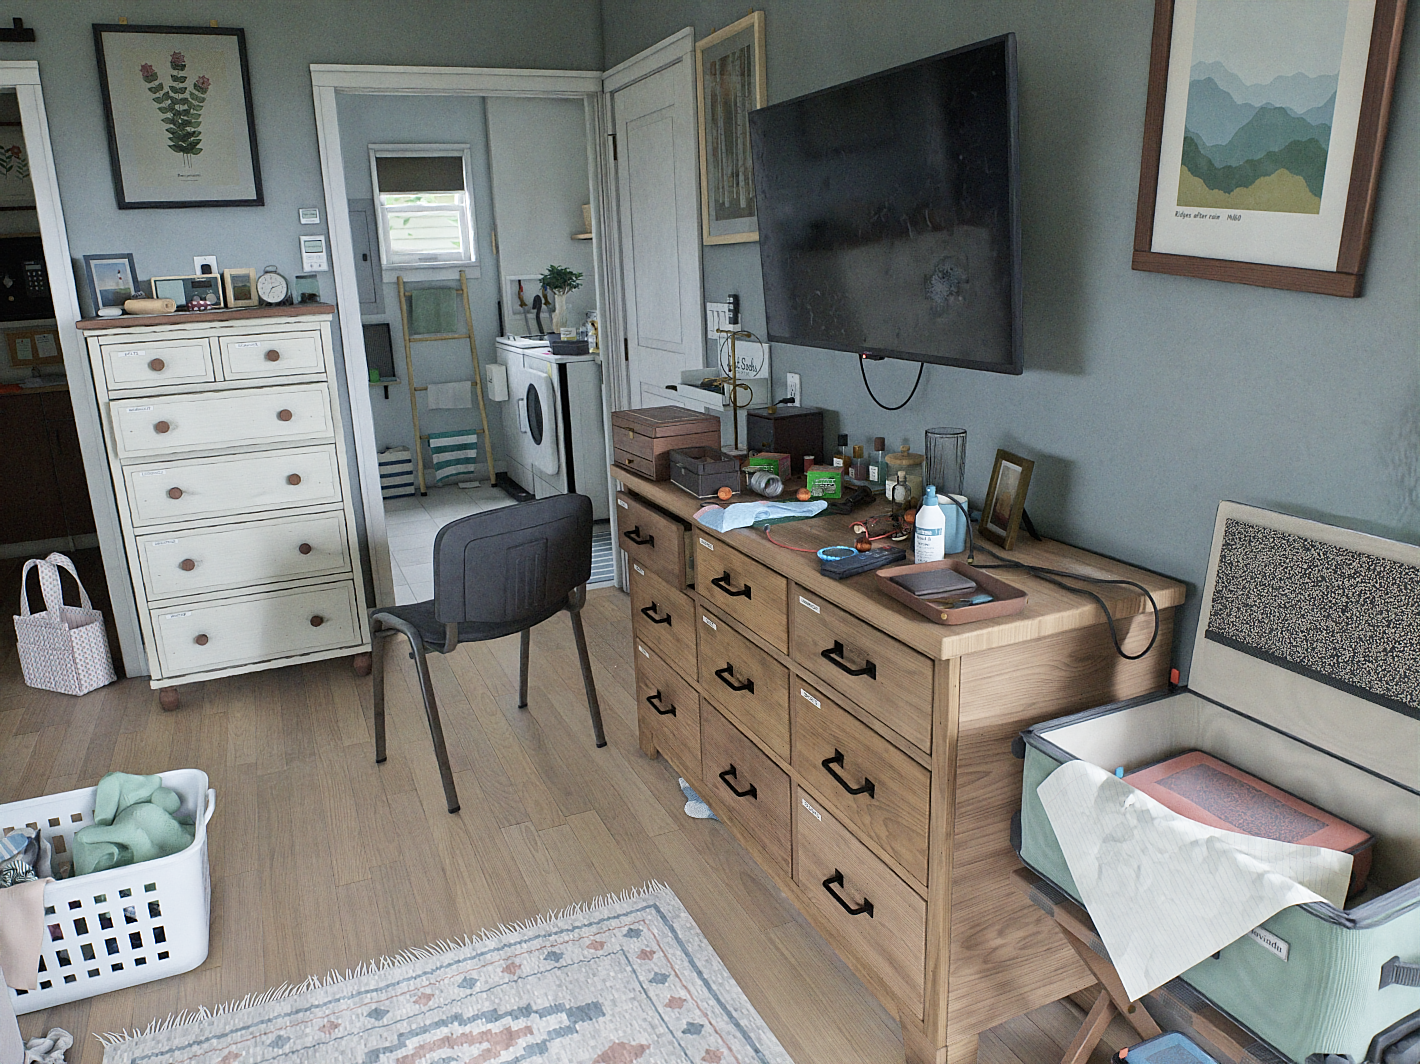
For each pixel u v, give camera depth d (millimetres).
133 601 3634
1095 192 1764
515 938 2187
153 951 2058
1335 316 1396
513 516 2580
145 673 3704
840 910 1964
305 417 3297
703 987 2020
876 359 2179
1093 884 1288
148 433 3117
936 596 1639
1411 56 1248
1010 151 1672
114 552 3576
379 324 6315
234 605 3375
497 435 6833
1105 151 1729
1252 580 1440
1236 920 1108
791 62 2632
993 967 1720
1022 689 1597
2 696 3557
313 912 2303
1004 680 1576
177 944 2075
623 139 3826
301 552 3393
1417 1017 1097
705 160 3152
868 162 2047
